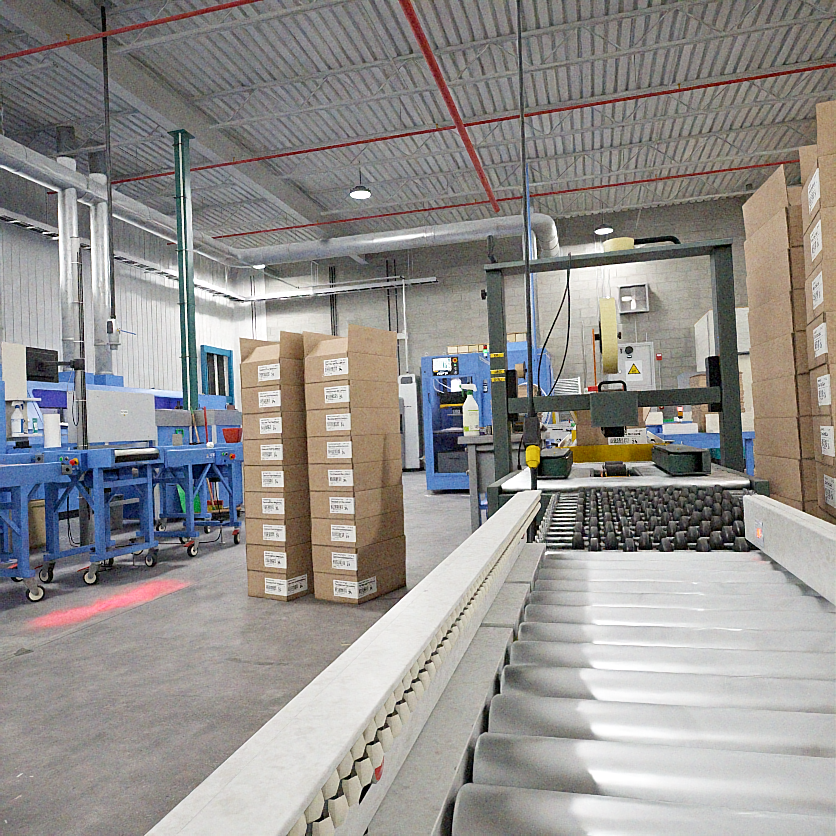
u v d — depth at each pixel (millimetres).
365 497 3509
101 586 4148
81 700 2302
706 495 1666
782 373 2397
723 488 1796
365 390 3557
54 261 11042
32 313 10552
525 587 818
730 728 425
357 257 15032
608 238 14234
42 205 10840
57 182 9057
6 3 5965
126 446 6574
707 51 8166
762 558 932
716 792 364
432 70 7023
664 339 13922
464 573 500
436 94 8918
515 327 14723
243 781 210
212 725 2053
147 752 1893
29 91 8400
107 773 1782
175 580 4232
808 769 365
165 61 7918
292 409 3655
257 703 2209
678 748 393
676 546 1128
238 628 3095
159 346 13636
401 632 359
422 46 6574
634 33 7728
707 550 1059
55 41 6548
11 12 6085
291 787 205
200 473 5751
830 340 1851
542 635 639
